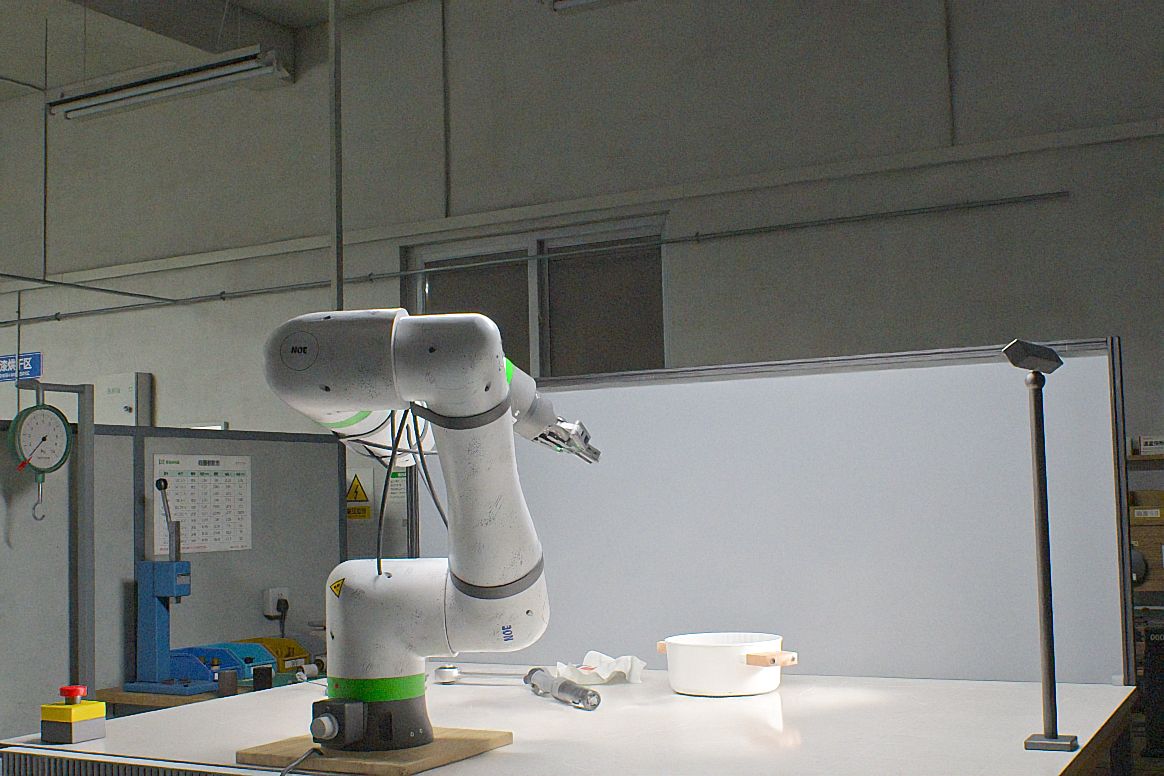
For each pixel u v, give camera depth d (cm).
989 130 569.8
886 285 587.3
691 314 629.8
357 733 186.9
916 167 583.0
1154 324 535.3
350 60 731.5
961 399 257.0
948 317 574.0
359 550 711.7
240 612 442.2
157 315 788.6
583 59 663.7
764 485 274.0
